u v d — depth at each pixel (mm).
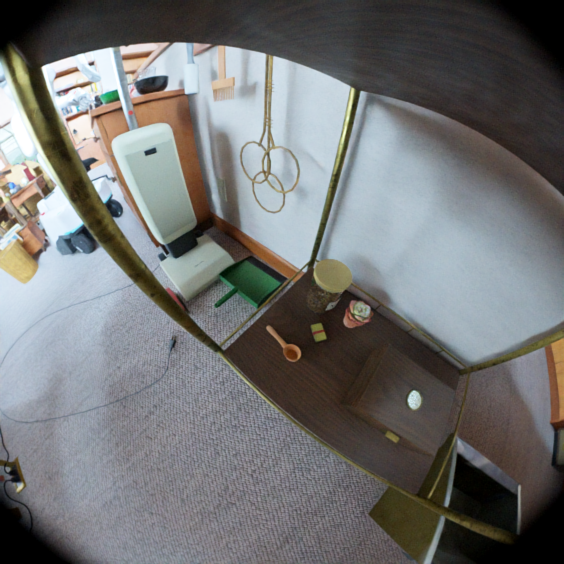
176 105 461
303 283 578
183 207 609
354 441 298
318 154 384
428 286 384
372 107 232
